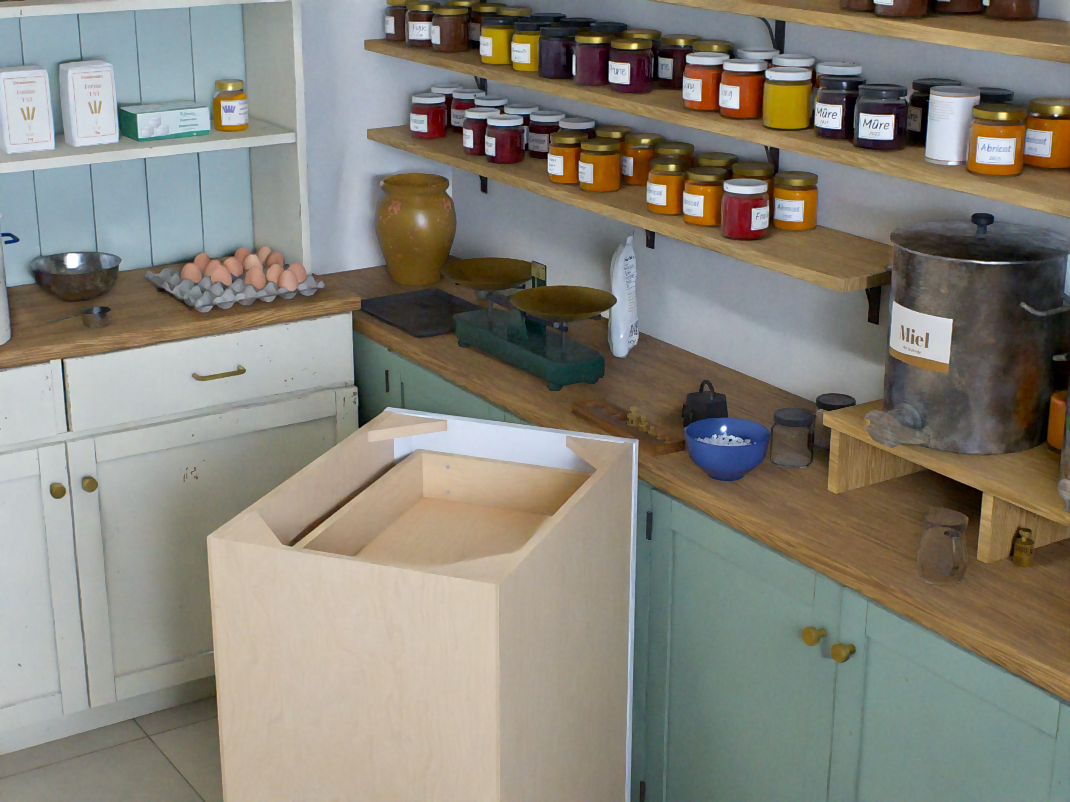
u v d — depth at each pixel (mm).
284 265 3837
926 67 2909
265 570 2466
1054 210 2434
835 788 2695
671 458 3005
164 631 3676
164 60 3816
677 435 3115
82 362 3404
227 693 2559
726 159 3282
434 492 3027
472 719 2416
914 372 2650
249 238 4044
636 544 3046
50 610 3519
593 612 2758
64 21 3673
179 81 3847
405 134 4074
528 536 2873
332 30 4029
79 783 3504
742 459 2856
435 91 4117
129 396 3478
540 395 3326
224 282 3703
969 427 2626
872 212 3078
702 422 2966
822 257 2964
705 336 3552
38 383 3366
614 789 2998
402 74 4160
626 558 2899
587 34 3394
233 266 3762
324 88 4058
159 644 3678
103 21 3718
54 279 3590
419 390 3637
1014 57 2747
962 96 2617
